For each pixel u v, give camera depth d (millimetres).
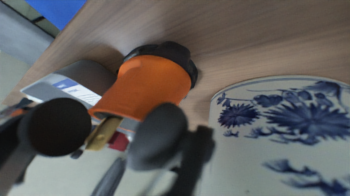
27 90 190
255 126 69
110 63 123
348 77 76
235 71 94
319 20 56
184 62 83
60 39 109
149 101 67
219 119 94
